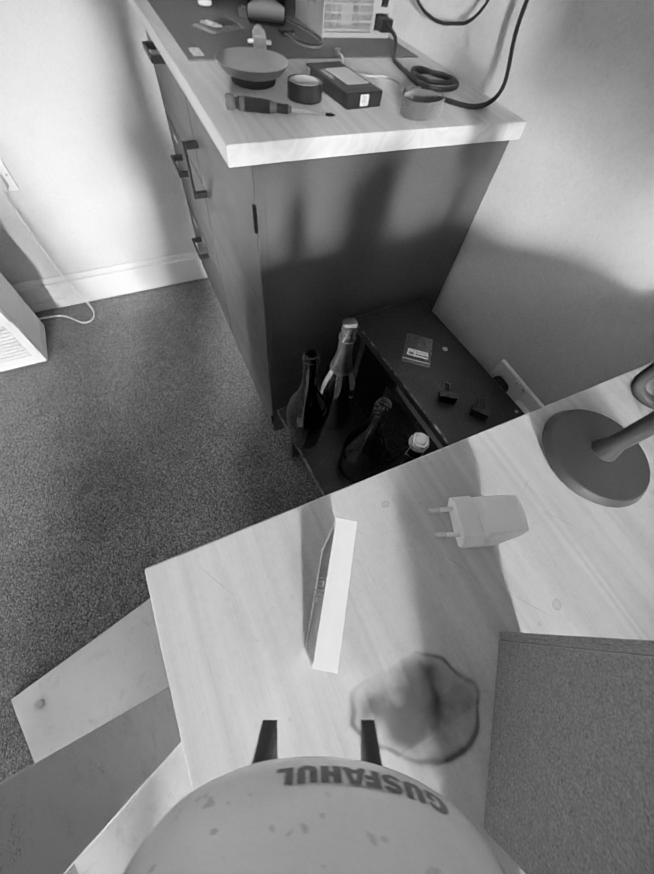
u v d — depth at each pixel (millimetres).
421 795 61
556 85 482
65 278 1256
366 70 571
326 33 631
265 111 442
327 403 789
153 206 1188
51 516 956
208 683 211
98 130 969
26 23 765
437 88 548
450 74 605
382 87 539
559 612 251
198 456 1085
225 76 501
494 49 540
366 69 574
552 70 480
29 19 762
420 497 284
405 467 296
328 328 765
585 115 463
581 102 462
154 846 56
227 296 1031
